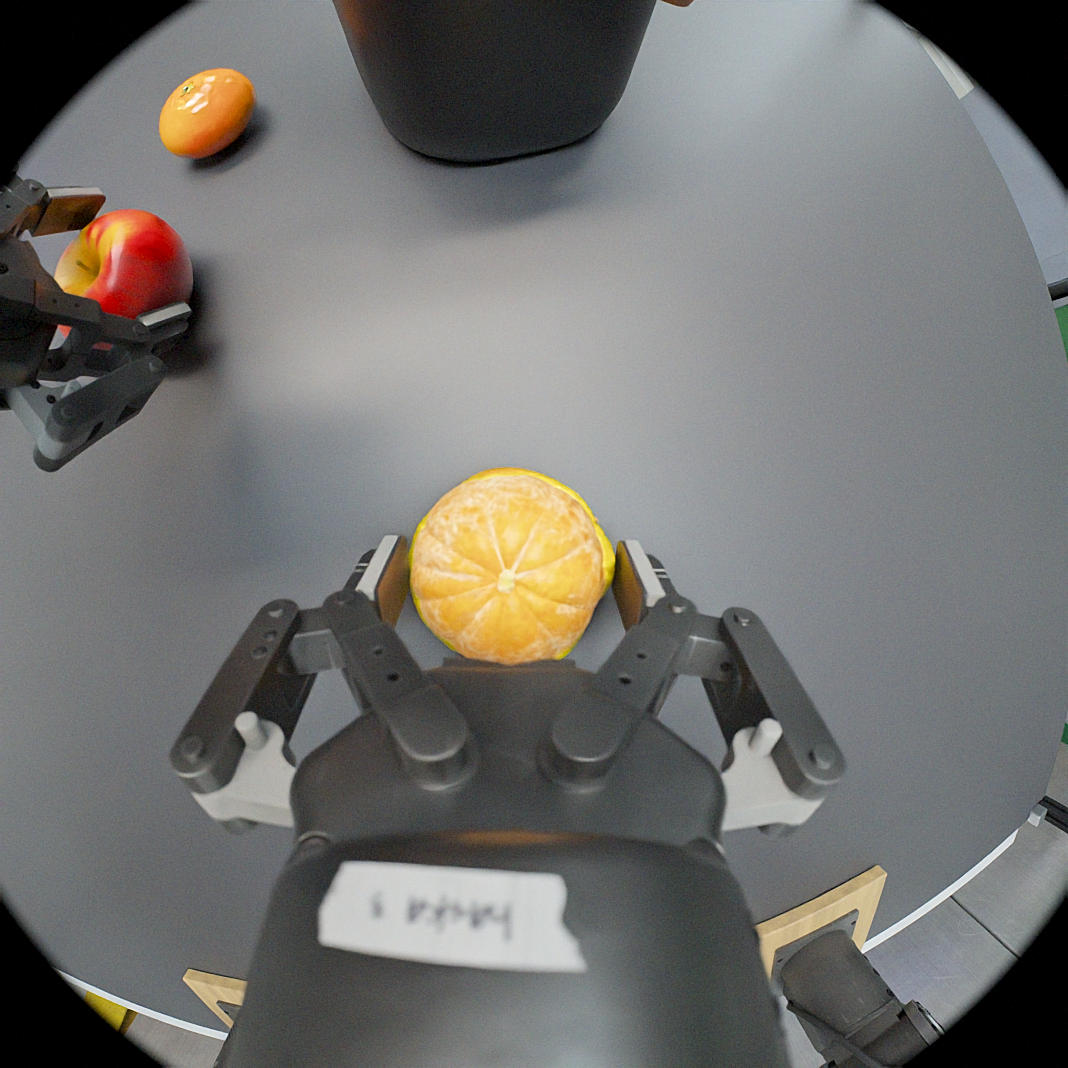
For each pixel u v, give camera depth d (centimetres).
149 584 18.9
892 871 24.0
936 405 20.6
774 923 22.6
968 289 20.1
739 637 10.7
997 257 20.1
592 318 19.2
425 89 12.1
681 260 19.1
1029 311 20.7
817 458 20.3
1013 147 41.4
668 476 20.0
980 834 25.0
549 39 10.1
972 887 48.1
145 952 21.1
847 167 19.0
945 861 24.7
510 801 6.8
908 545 21.2
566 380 19.3
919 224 19.5
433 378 19.0
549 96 13.5
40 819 19.5
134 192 16.4
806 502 20.5
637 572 13.6
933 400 20.6
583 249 18.8
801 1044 37.6
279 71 16.3
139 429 18.1
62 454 9.1
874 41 17.7
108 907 20.5
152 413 18.1
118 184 16.2
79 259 11.3
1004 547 21.9
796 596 20.9
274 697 9.3
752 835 22.2
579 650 20.4
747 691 9.6
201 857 20.4
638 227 18.8
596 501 19.9
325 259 18.1
